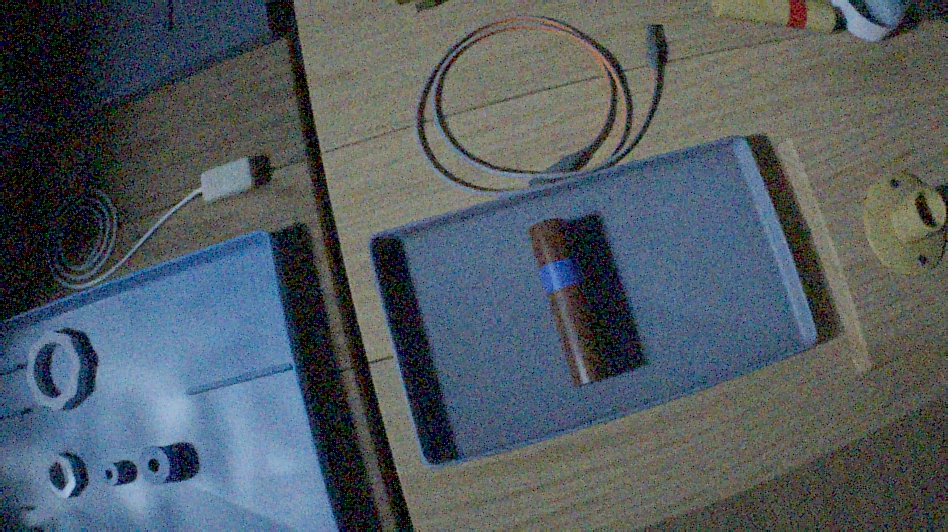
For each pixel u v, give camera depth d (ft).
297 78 1.550
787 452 1.208
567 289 1.233
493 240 1.354
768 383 1.247
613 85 1.429
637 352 1.277
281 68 1.509
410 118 1.446
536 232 1.273
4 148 1.492
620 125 1.404
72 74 1.510
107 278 1.418
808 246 1.306
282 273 1.347
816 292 1.281
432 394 1.290
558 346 1.293
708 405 1.248
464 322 1.319
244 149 1.464
